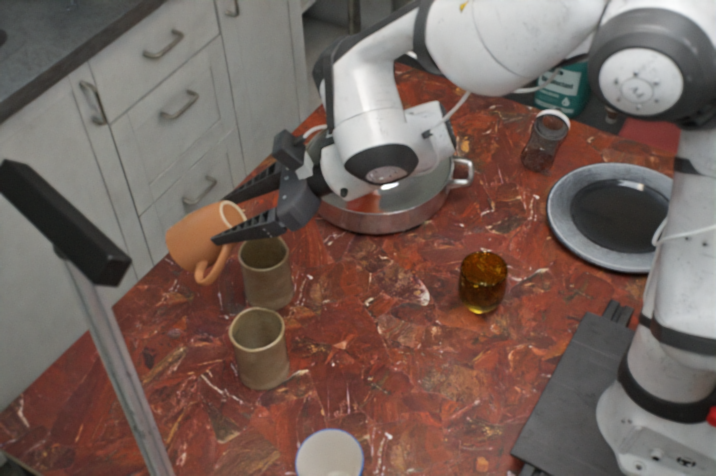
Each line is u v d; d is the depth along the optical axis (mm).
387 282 1470
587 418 1228
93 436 1276
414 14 939
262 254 1437
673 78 714
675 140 2302
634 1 741
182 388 1330
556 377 1276
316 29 3055
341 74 1042
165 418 1294
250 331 1330
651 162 1670
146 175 1991
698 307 886
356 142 1026
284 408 1301
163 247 2152
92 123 1761
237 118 2242
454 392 1314
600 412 1221
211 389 1327
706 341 881
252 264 1438
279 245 1412
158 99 1924
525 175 1652
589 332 1332
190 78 2001
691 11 723
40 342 1873
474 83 874
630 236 1522
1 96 1514
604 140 1719
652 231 1529
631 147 1702
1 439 1278
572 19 786
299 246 1533
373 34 1003
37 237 1746
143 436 973
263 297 1402
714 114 766
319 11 3080
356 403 1304
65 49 1611
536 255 1507
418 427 1274
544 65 840
